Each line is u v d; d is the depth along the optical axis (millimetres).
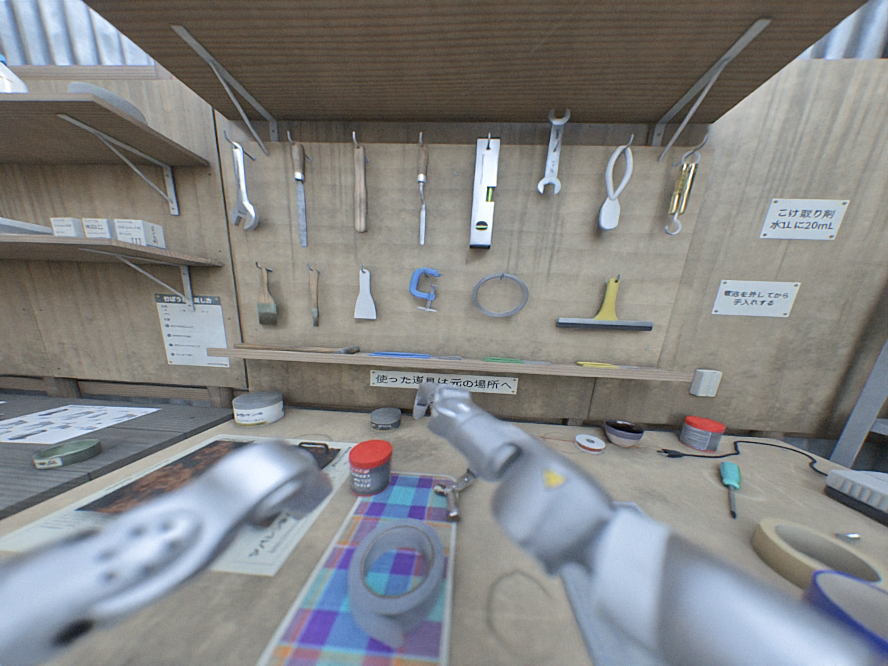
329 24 393
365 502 405
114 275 717
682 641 89
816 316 636
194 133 622
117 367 784
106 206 674
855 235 591
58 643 98
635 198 573
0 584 98
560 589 290
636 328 613
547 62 437
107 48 665
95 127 506
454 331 667
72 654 220
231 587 277
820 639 78
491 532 362
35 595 96
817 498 466
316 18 386
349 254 637
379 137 601
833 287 619
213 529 129
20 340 782
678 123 557
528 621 258
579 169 567
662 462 564
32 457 508
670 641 92
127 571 107
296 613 254
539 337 658
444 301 651
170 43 433
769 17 360
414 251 627
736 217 596
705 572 101
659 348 647
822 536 337
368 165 589
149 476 425
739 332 655
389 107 548
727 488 484
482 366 571
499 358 643
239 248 650
